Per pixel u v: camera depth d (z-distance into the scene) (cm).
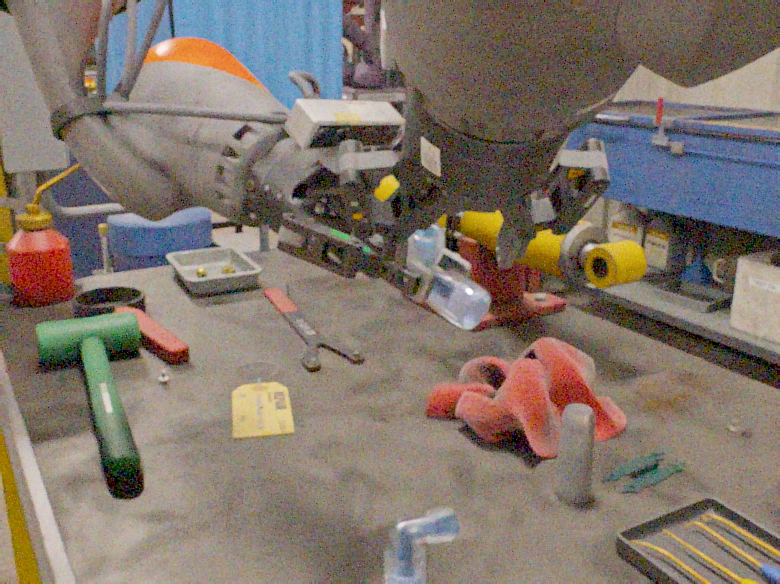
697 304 308.0
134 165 59.7
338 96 331.1
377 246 50.4
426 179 37.5
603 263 90.2
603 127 319.5
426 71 26.8
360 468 70.4
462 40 24.1
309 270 130.8
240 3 298.1
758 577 56.0
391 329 104.3
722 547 59.3
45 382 87.6
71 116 59.3
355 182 37.3
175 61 62.4
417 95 29.3
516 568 57.2
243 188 58.3
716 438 76.2
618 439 75.9
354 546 59.6
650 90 390.1
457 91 26.5
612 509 64.5
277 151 56.9
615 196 319.6
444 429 77.6
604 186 38.7
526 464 71.3
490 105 26.6
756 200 265.5
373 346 98.5
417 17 24.8
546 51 23.3
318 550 59.1
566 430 64.1
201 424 78.3
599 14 19.3
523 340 100.8
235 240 174.7
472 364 83.3
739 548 59.2
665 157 295.2
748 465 71.3
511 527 62.0
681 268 359.7
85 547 59.3
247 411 80.8
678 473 69.9
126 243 159.9
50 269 111.4
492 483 68.2
